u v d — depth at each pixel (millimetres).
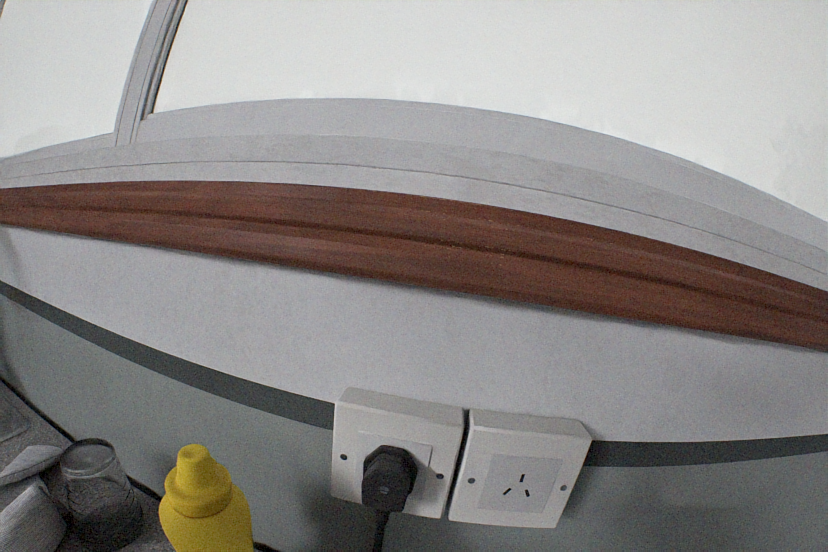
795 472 191
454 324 212
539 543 227
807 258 173
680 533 213
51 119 305
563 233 186
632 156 201
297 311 223
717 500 205
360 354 221
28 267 266
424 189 206
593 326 202
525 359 210
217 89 237
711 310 173
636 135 207
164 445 259
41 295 266
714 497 205
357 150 207
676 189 199
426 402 216
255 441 242
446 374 217
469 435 192
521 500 191
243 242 201
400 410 199
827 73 159
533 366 210
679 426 203
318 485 240
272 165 214
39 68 300
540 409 213
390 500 174
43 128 309
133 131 241
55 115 303
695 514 209
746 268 172
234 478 251
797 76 169
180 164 223
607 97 206
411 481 190
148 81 233
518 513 194
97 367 261
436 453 194
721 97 190
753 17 168
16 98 315
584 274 185
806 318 165
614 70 201
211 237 204
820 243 180
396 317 216
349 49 222
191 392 244
